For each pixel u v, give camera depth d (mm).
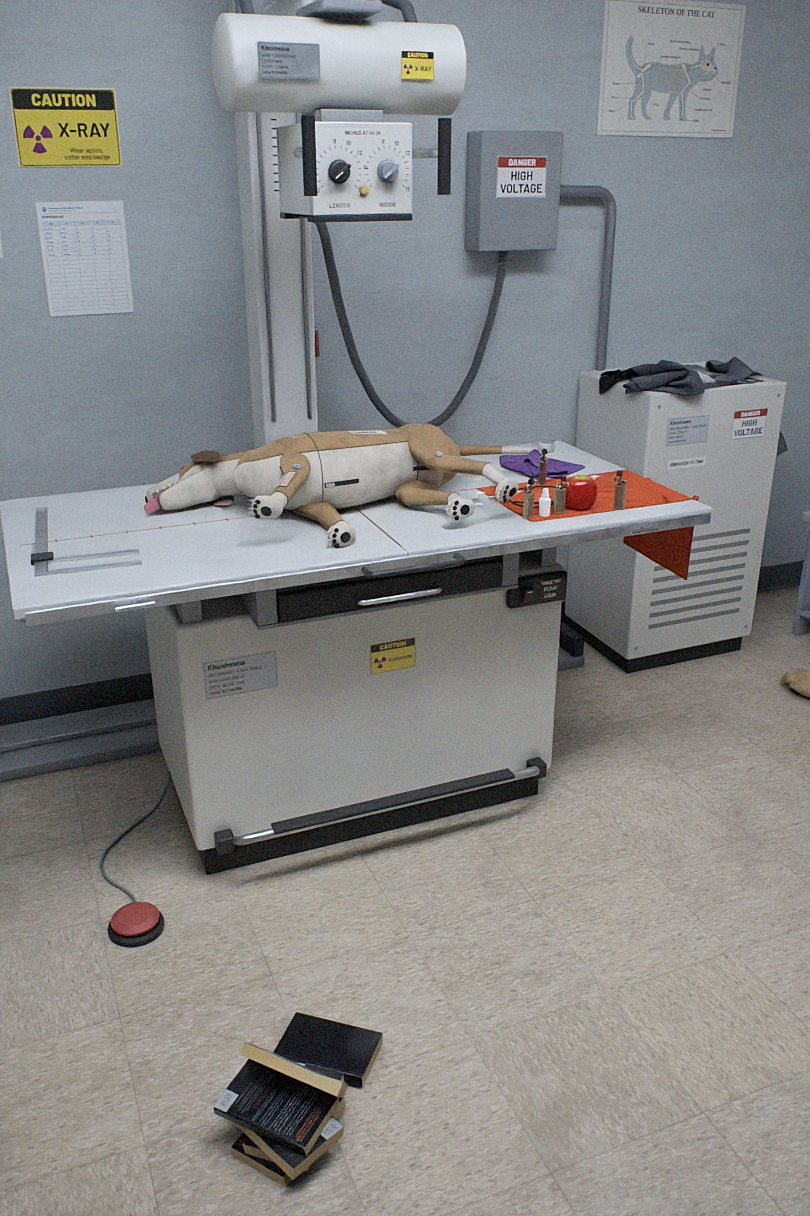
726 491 3140
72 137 2475
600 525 2204
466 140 2853
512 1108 1758
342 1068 1809
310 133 1800
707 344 3417
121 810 2590
